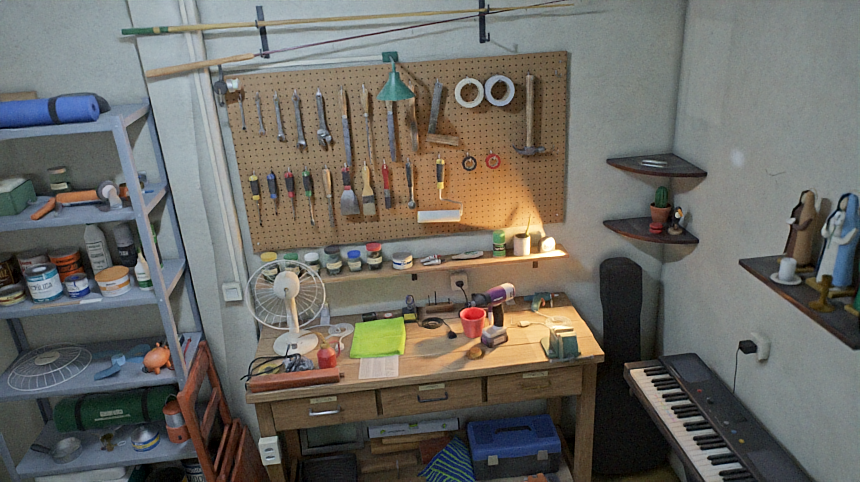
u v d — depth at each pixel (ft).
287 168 8.477
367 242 9.105
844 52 5.702
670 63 8.622
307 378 7.822
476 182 8.874
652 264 9.817
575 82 8.566
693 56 8.295
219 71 7.617
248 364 9.365
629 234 8.933
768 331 7.254
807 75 6.205
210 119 7.943
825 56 5.940
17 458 9.799
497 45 8.254
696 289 8.827
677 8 8.347
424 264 9.002
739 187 7.546
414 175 8.726
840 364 6.145
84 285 7.844
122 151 7.058
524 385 8.282
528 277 9.643
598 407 9.700
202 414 9.501
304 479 9.462
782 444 7.201
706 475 6.511
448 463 9.592
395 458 9.827
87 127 6.924
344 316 9.469
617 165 8.787
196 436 8.127
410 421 10.424
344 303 9.440
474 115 8.502
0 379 8.427
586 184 9.164
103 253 8.315
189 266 8.665
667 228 9.019
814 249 6.351
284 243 8.883
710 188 8.198
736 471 6.497
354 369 8.182
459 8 8.021
